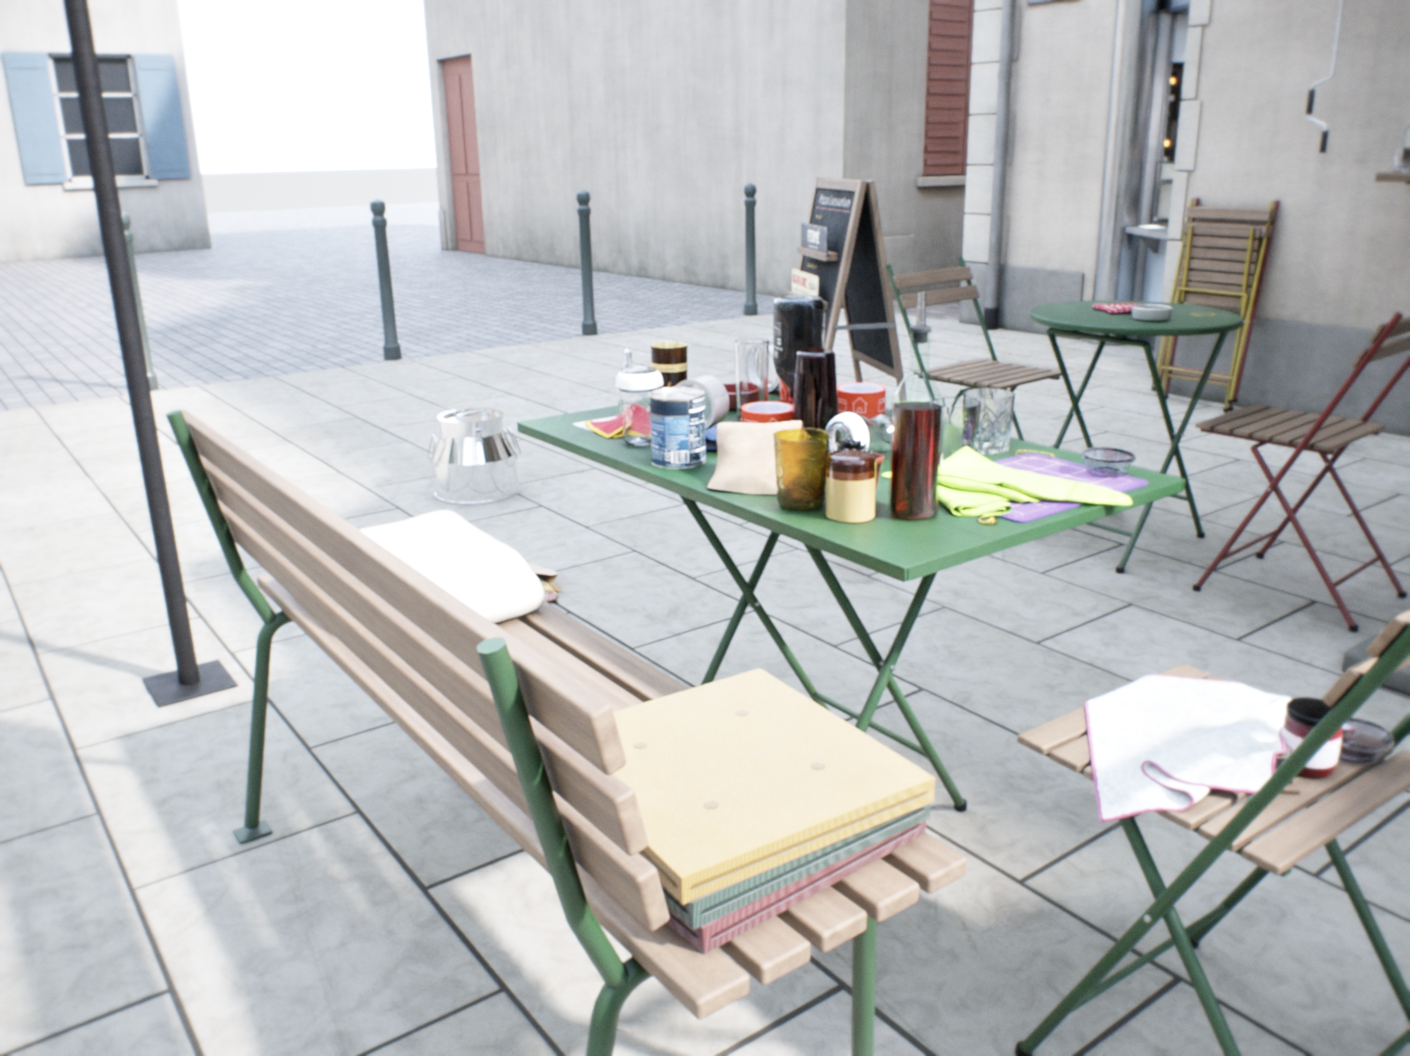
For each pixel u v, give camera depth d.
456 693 1.170
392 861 2.007
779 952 1.094
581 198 7.399
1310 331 5.000
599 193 11.412
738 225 9.742
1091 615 3.005
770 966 1.080
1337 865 1.493
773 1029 1.612
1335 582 2.912
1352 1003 1.629
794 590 3.209
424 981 1.713
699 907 1.078
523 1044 1.588
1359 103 4.658
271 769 2.313
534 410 5.492
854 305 5.072
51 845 2.061
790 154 9.037
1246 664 2.706
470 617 1.058
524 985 1.703
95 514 4.002
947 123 9.169
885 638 2.887
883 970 1.723
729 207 9.791
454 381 6.223
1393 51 4.514
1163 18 6.493
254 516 1.710
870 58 8.502
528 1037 1.600
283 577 1.721
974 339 7.289
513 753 0.983
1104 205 6.821
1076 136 6.934
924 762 2.304
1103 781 1.355
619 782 0.932
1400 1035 1.567
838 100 8.493
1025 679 2.653
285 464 4.607
